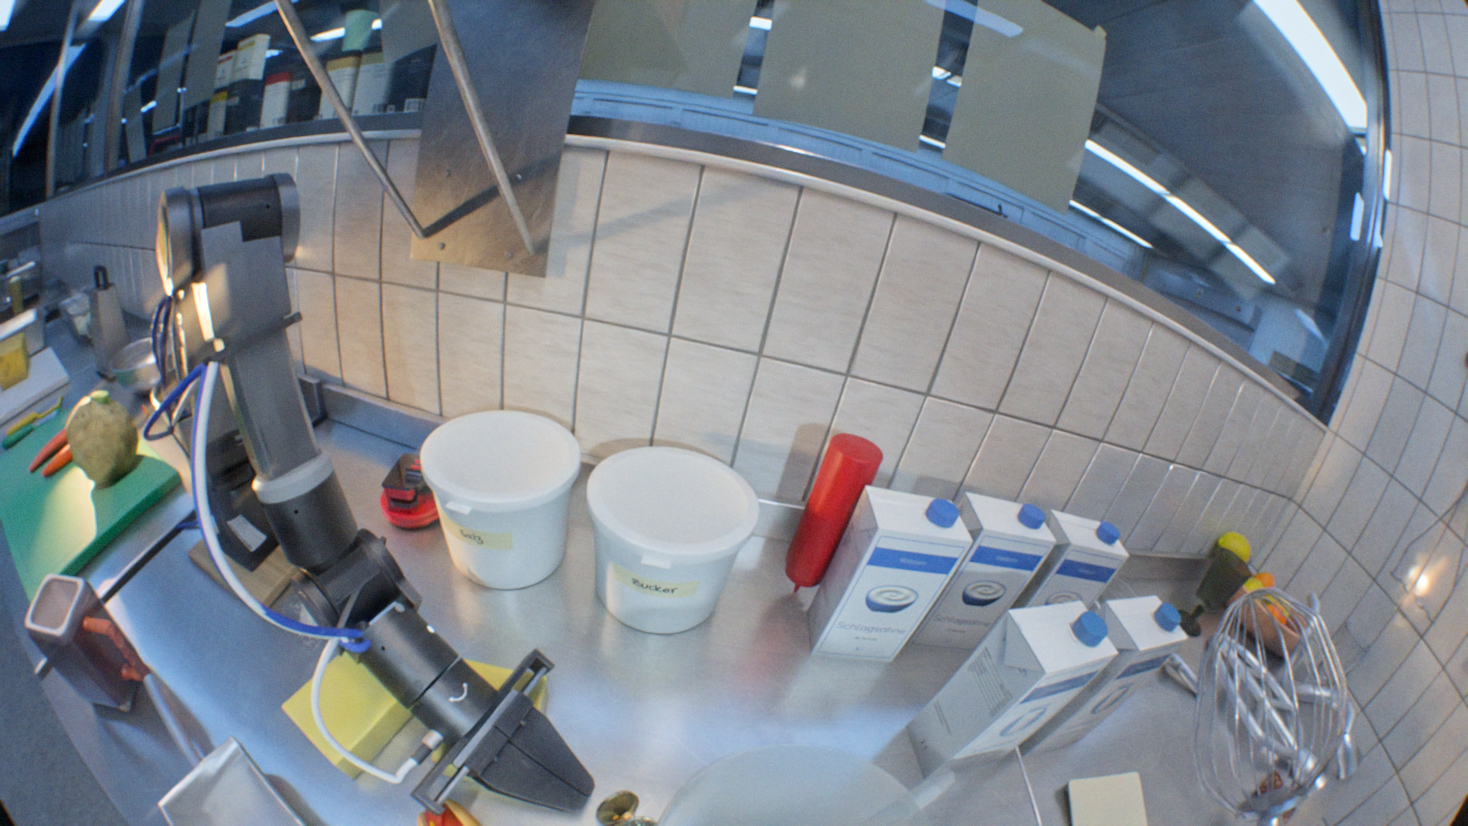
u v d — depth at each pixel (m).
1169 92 1.992
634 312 0.516
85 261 0.469
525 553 0.418
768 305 0.505
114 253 0.471
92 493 0.204
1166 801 0.237
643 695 0.365
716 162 0.441
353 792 0.190
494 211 0.464
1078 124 0.457
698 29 0.456
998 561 0.408
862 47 0.454
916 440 0.563
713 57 0.472
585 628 0.418
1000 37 0.422
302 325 0.541
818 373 0.534
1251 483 0.566
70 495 0.170
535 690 0.310
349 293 0.518
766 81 0.488
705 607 0.440
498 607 0.409
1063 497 0.590
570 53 0.389
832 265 0.482
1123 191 4.969
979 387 0.528
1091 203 6.017
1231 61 1.179
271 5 2.120
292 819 0.136
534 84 0.403
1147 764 0.291
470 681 0.238
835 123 0.502
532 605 0.424
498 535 0.390
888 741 0.354
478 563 0.407
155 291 0.519
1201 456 0.548
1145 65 1.878
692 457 0.501
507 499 0.371
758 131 6.772
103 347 0.356
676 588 0.397
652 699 0.364
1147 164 3.196
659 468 0.472
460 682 0.232
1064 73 0.428
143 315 0.534
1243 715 0.296
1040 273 0.465
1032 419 0.541
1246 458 0.544
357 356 0.558
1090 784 0.277
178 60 0.356
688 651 0.422
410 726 0.264
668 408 0.563
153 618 0.186
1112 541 0.393
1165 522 0.607
